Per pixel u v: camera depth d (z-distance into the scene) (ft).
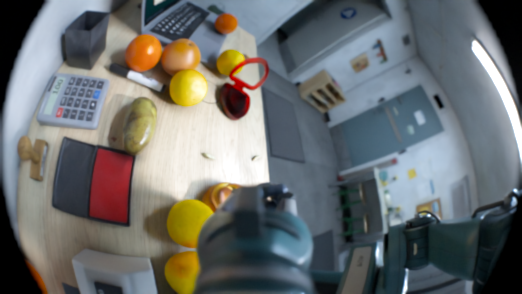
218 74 1.293
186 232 0.555
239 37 1.782
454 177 3.490
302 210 5.291
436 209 3.954
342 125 9.119
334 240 6.161
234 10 4.465
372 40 5.387
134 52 0.609
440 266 0.250
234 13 4.589
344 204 7.988
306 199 5.656
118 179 0.544
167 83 0.928
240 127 1.261
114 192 0.510
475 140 2.235
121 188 0.542
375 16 4.471
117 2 0.587
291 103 7.383
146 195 0.655
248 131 1.306
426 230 0.486
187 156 0.890
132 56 0.617
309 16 9.242
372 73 7.473
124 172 0.576
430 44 3.309
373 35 5.105
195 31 1.198
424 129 5.193
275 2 4.250
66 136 0.383
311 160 6.836
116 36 0.668
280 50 9.165
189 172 0.866
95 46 0.442
